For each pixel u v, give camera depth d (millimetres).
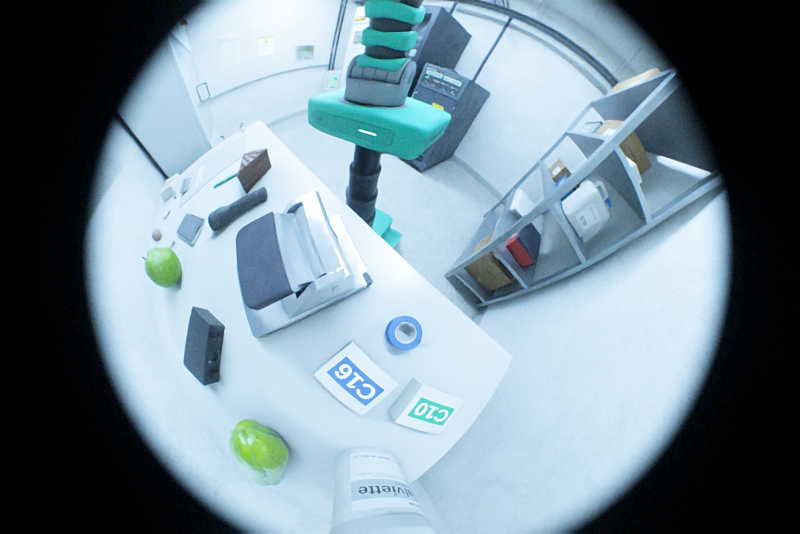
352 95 240
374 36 106
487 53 638
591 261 428
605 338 201
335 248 167
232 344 132
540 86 662
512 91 935
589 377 170
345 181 1436
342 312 232
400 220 1426
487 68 862
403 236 1369
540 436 147
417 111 314
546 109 827
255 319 156
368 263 276
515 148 1456
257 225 138
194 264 134
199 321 88
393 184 1586
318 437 115
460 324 278
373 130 284
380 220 1080
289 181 291
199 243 153
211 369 74
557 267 730
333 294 194
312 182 308
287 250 149
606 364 139
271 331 166
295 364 171
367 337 227
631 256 204
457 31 471
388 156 1772
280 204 265
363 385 158
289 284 135
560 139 694
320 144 1582
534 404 282
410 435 161
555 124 876
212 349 91
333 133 313
